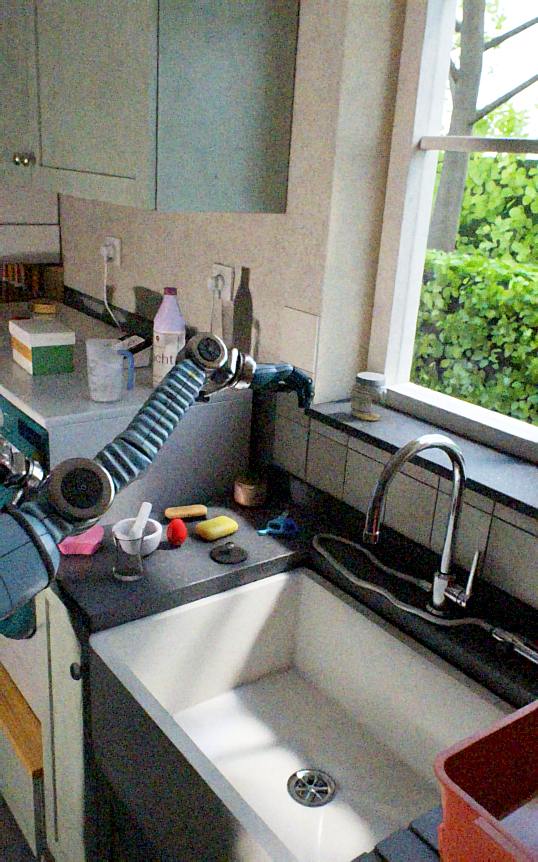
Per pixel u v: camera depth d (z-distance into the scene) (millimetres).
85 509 1038
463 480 1352
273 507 1833
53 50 1784
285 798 1353
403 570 1588
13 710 1986
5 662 2102
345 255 1700
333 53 1550
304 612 1647
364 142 1634
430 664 1369
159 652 1460
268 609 1608
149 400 1185
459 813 843
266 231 1813
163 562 1551
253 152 1644
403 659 1423
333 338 1756
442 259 4713
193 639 1503
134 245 2335
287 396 1838
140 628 1414
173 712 1529
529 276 4204
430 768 1407
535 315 3924
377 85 1608
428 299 4467
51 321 1957
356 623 1515
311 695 1619
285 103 1655
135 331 2418
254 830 1000
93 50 1631
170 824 1198
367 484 1663
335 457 1734
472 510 1442
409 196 1677
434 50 1592
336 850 1258
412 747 1438
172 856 1214
